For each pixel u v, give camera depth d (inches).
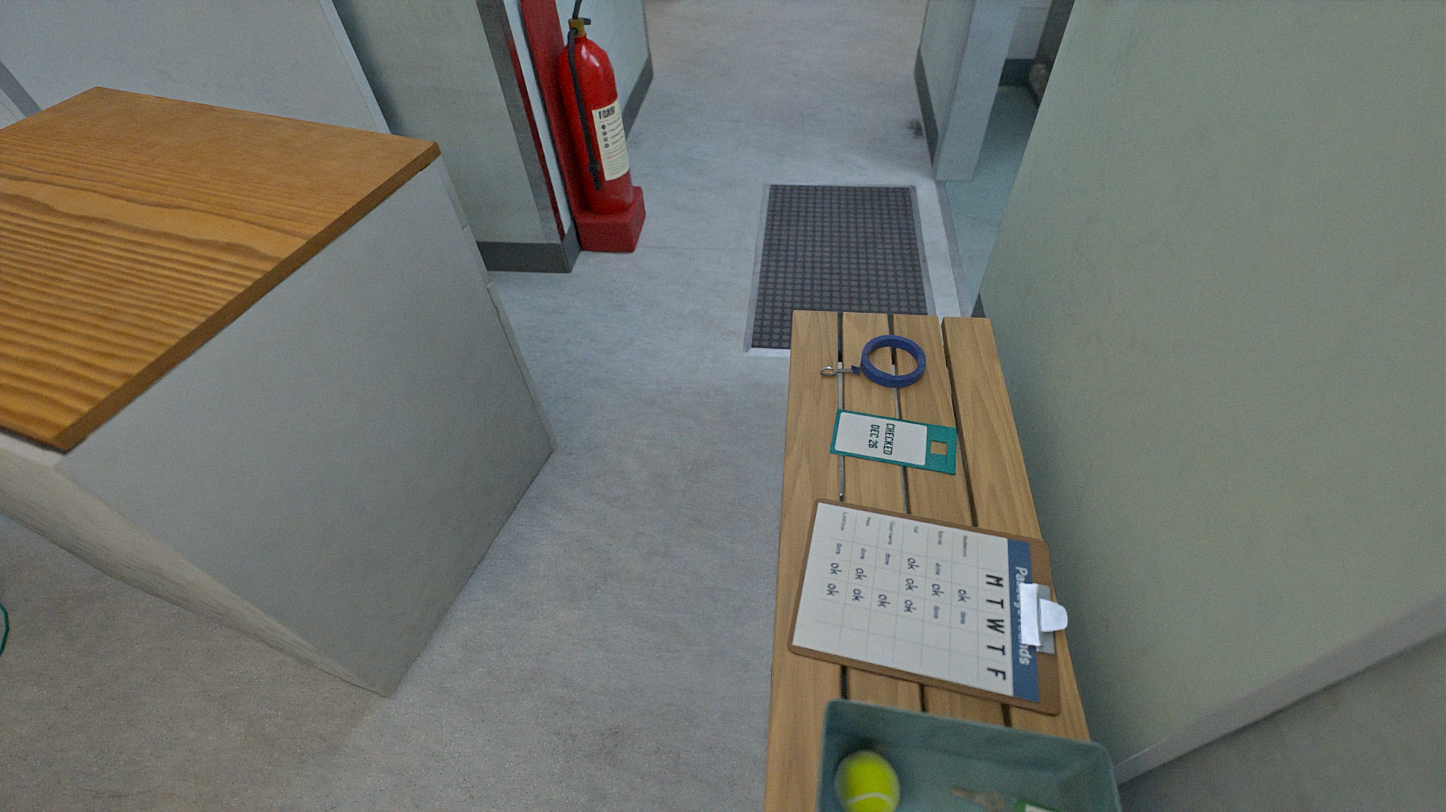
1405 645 18.55
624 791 43.03
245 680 48.82
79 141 40.84
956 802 26.75
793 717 29.23
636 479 59.50
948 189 89.31
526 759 44.53
